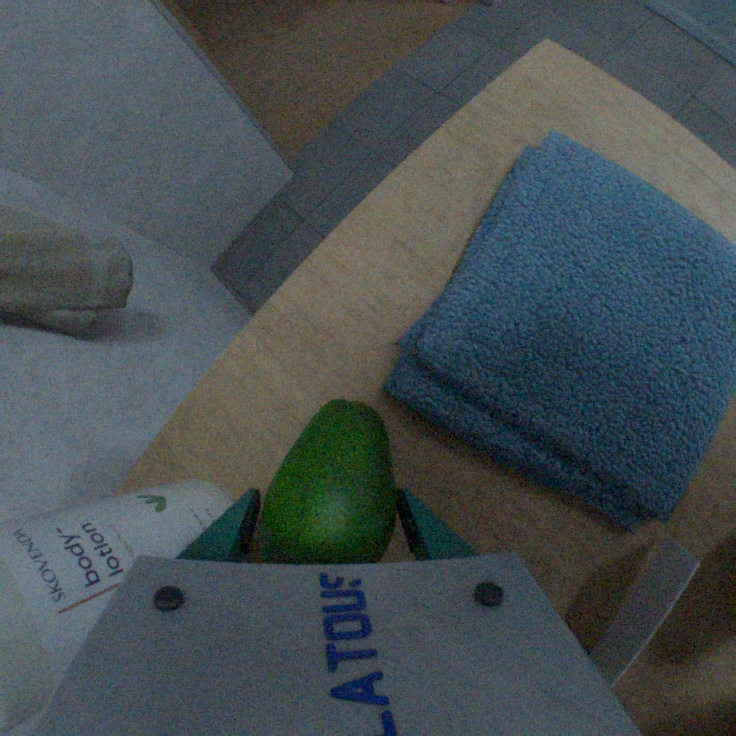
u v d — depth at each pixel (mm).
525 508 167
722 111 806
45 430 258
